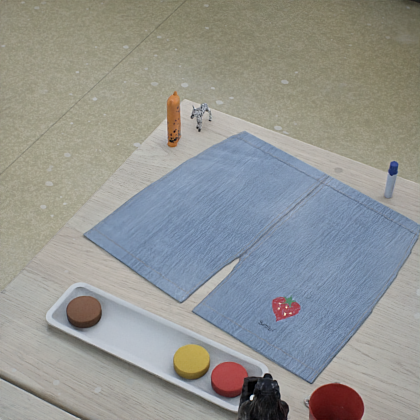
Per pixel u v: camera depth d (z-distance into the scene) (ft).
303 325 5.177
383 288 5.360
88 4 10.771
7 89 9.722
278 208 5.778
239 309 5.248
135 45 10.254
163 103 9.596
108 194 5.861
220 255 5.516
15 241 8.299
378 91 9.760
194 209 5.768
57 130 9.299
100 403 4.838
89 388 4.898
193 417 4.787
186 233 5.632
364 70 9.996
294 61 10.090
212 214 5.740
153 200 5.816
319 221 5.710
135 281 5.389
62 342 5.095
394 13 10.711
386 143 9.218
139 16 10.621
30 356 5.031
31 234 8.357
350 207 5.792
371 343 5.110
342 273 5.432
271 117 9.465
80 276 5.410
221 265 5.465
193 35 10.388
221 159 6.071
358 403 4.529
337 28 10.504
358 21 10.598
